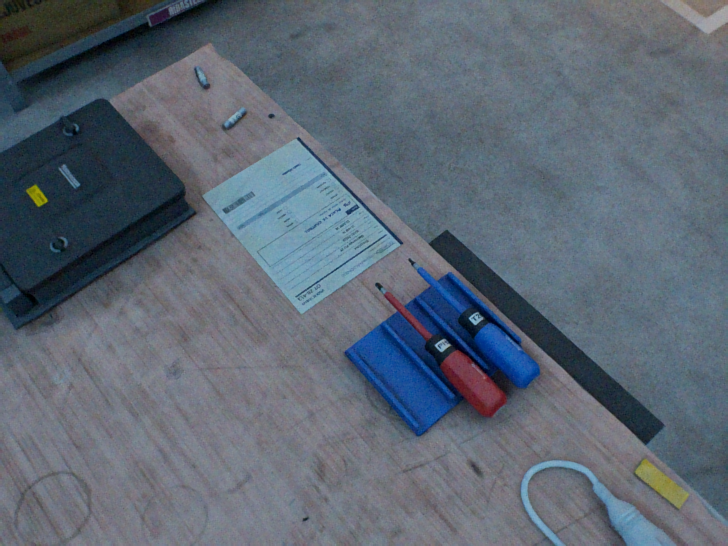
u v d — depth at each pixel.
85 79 2.111
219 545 0.659
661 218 1.817
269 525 0.667
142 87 0.959
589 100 2.027
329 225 0.837
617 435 0.704
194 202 0.860
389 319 0.768
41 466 0.700
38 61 1.984
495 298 0.807
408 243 0.824
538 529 0.661
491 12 2.223
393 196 1.869
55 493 0.686
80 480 0.692
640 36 2.155
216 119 0.927
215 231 0.838
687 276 1.729
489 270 0.826
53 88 2.095
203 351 0.759
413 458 0.697
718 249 1.766
